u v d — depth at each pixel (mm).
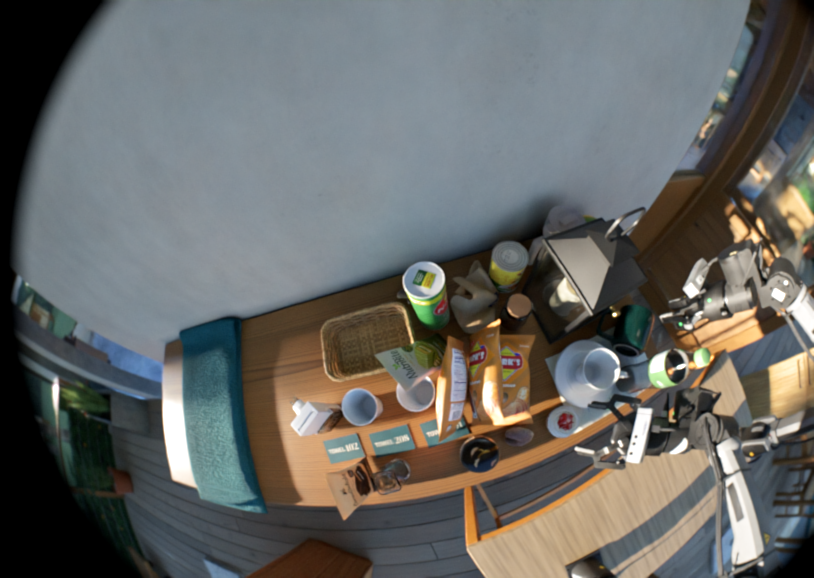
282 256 427
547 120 352
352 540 813
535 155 415
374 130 294
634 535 237
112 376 560
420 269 411
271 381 470
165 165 174
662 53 234
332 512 907
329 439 415
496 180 446
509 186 469
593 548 243
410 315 557
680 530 202
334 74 210
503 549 273
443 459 402
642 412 282
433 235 531
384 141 314
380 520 910
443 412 361
